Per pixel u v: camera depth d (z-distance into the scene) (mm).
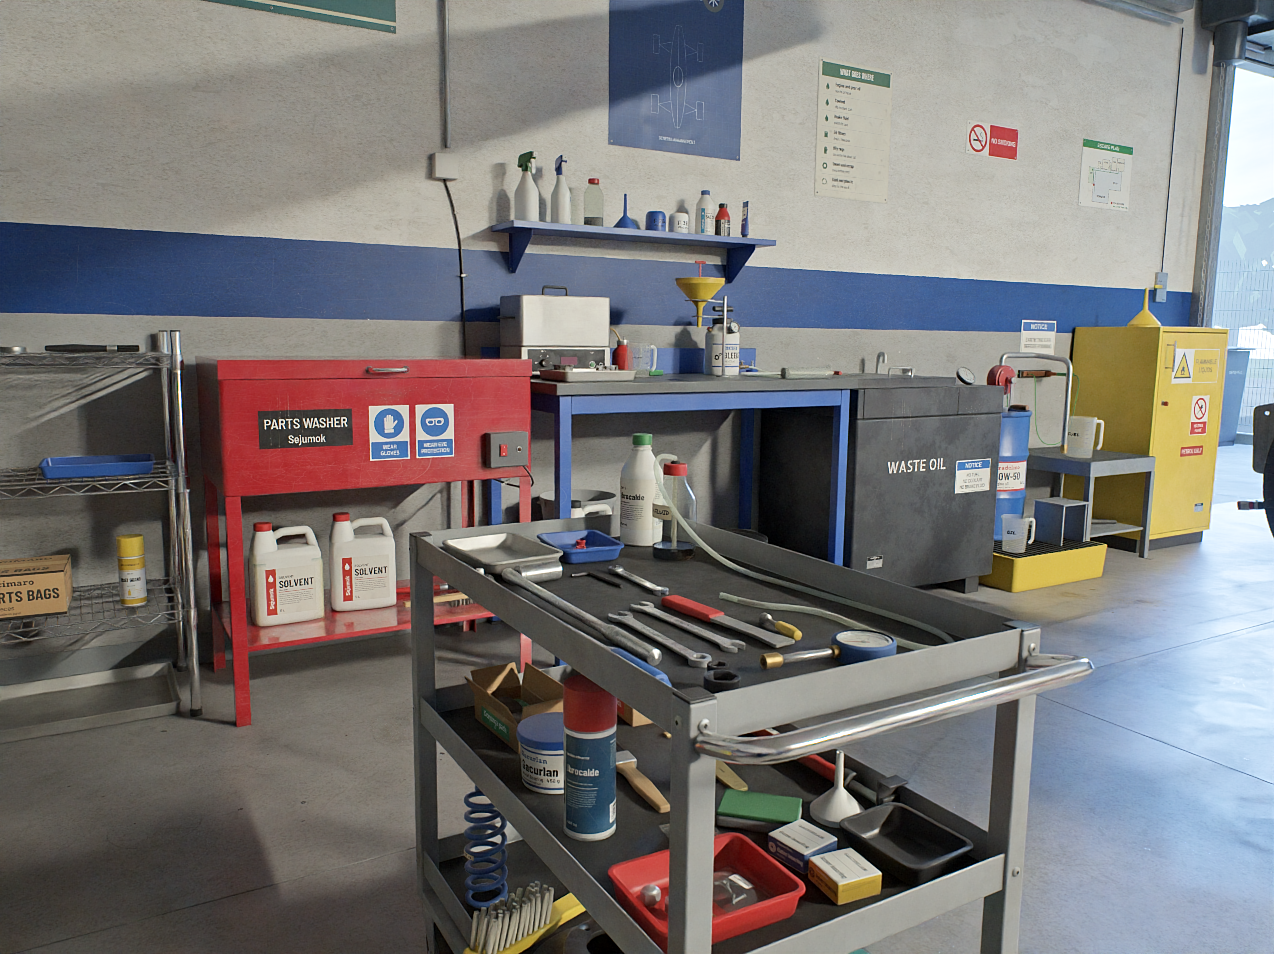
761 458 4001
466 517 3318
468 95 3213
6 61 2569
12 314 2647
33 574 2455
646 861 1053
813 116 3951
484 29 3213
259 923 1686
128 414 2822
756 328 3941
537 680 1520
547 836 1097
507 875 1542
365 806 2109
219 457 2465
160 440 2873
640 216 3602
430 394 2672
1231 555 4720
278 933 1659
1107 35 4816
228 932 1660
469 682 1493
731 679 912
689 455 3852
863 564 3600
